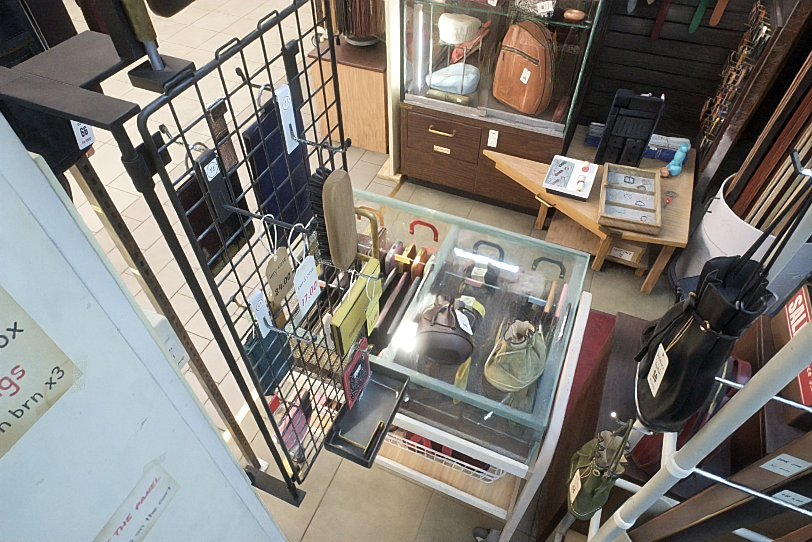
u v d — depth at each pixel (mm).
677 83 2515
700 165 2268
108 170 2912
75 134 667
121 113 291
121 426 493
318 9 2546
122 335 460
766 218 1861
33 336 377
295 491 766
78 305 406
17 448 395
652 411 642
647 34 2420
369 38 2727
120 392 478
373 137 2956
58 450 432
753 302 535
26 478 411
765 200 1850
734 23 2260
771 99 2376
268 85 485
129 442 511
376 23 2526
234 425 1523
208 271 418
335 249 536
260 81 3579
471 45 2572
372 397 891
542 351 965
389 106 2513
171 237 367
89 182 833
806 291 1077
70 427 436
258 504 858
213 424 655
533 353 958
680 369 585
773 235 1878
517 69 2238
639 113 2143
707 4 2225
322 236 543
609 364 1276
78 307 407
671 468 658
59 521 458
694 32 2341
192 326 2190
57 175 665
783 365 469
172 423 567
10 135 323
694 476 1013
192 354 1226
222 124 391
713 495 700
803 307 1071
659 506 1025
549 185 2155
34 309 373
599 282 2343
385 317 1213
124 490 527
